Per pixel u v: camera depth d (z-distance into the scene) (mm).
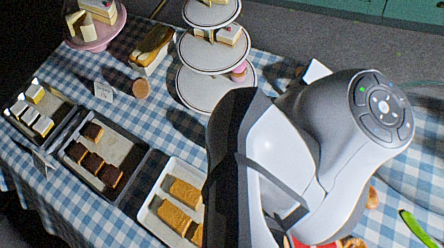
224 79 1057
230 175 308
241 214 269
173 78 1152
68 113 1147
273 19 2303
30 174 1058
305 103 400
